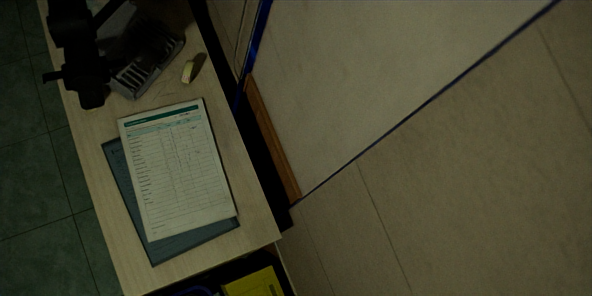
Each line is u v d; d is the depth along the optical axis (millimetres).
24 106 1929
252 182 1076
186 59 1123
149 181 1014
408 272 633
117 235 972
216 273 1931
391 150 569
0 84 1929
